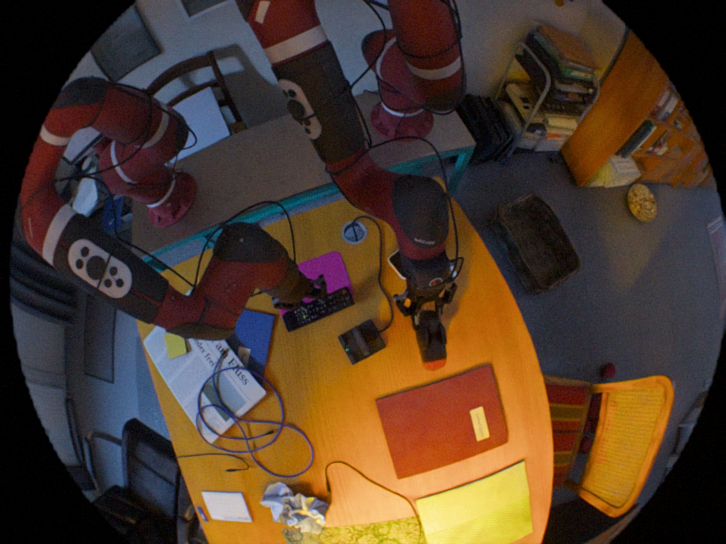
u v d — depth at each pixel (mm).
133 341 1526
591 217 1644
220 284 414
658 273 1527
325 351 777
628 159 1338
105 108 260
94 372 1464
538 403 718
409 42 369
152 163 552
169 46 867
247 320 796
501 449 691
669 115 831
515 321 779
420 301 611
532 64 1138
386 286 816
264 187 866
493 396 725
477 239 842
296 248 851
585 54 882
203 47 963
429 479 680
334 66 350
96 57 610
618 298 1502
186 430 722
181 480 890
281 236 862
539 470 664
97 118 256
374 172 494
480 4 963
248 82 1263
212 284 412
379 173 489
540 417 707
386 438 709
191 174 896
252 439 718
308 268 833
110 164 492
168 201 798
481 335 774
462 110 1585
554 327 1483
